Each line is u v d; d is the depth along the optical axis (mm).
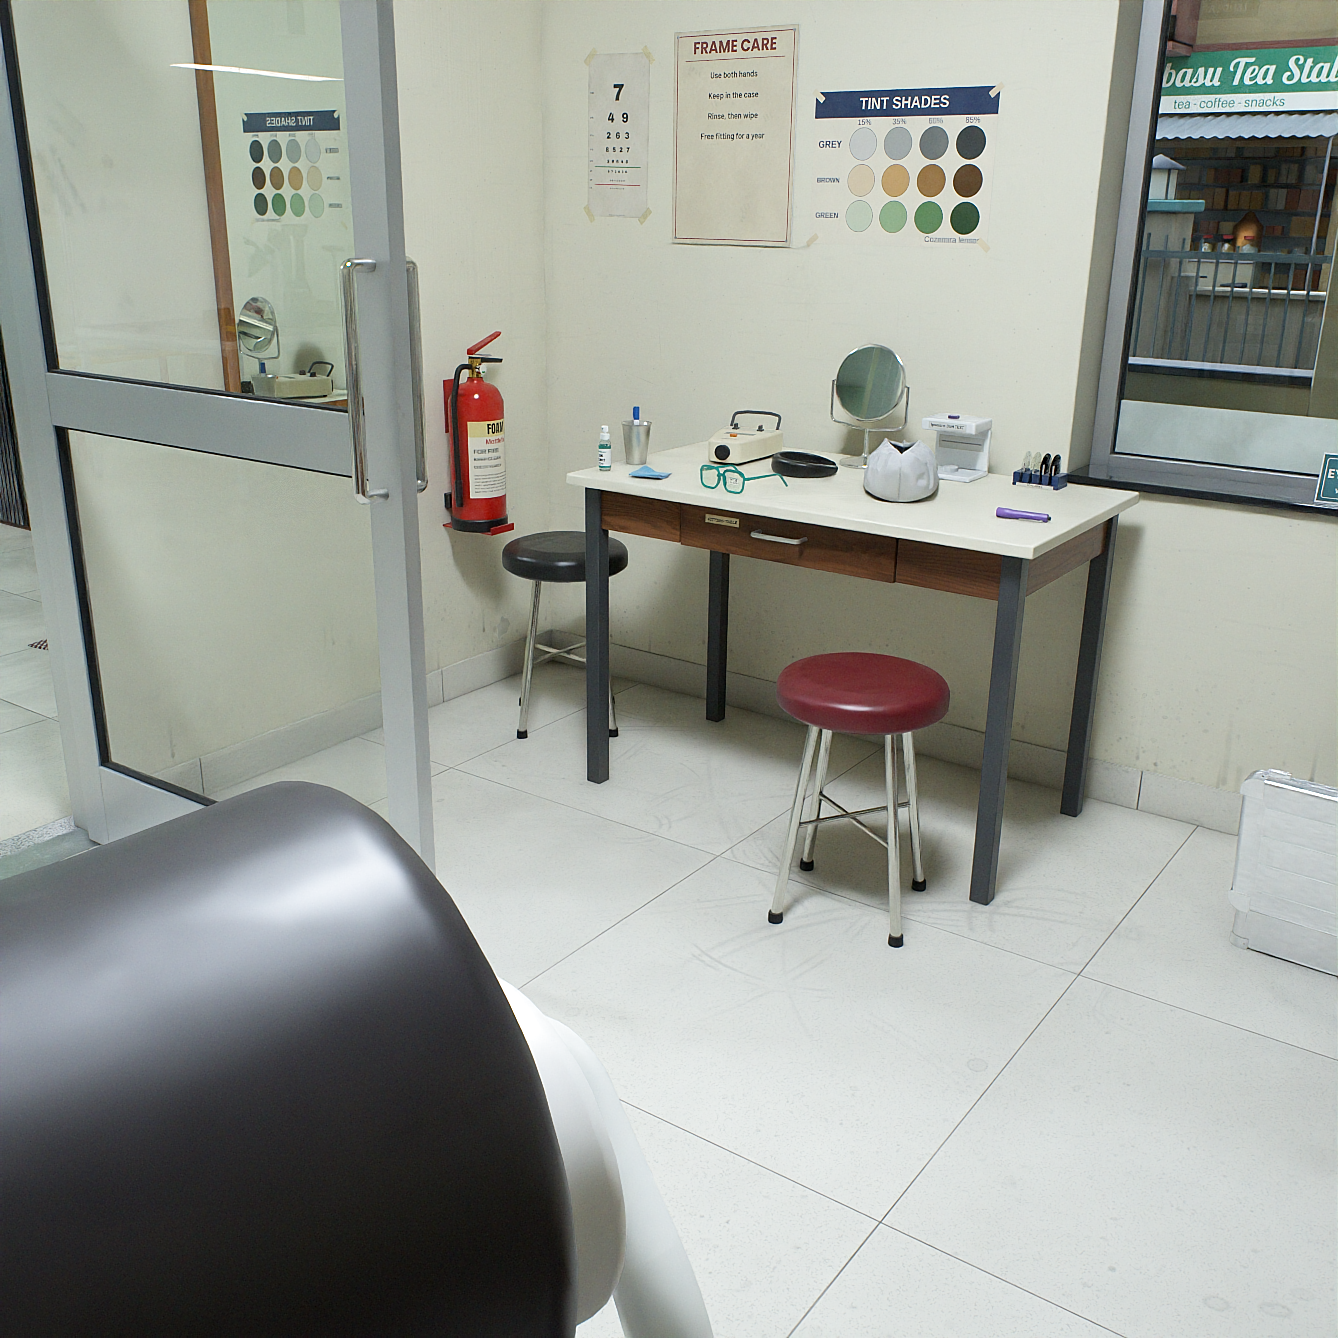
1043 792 3291
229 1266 240
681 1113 2121
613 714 3584
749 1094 2168
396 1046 266
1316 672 2893
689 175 3457
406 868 293
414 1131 261
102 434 2556
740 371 3529
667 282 3588
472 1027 273
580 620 4084
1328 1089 2198
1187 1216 1918
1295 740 2955
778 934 2640
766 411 3515
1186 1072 2236
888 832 2563
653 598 3897
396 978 273
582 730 3637
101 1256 230
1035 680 3274
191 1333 235
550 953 2563
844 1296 1770
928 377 3230
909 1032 2334
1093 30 2816
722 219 3435
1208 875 2894
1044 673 3256
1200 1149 2054
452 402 3479
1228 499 2886
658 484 2959
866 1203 1935
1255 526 2887
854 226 3238
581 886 2814
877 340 3281
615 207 3620
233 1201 243
